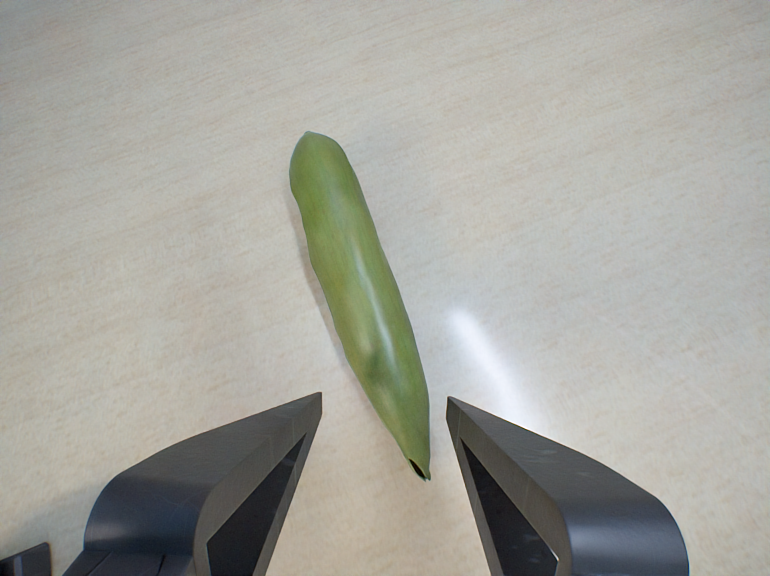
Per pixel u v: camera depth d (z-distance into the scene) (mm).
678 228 197
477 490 105
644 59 230
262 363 187
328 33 251
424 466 156
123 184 224
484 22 246
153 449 178
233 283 201
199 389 185
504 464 86
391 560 159
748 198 199
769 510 157
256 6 262
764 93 218
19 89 251
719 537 155
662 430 168
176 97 242
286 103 235
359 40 248
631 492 67
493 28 245
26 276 209
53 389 189
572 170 210
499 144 218
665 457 165
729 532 156
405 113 228
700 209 199
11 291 207
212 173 223
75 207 221
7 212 222
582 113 221
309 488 169
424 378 165
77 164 230
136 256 209
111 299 202
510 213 204
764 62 225
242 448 83
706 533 156
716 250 192
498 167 213
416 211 208
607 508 63
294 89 238
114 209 219
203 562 64
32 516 172
